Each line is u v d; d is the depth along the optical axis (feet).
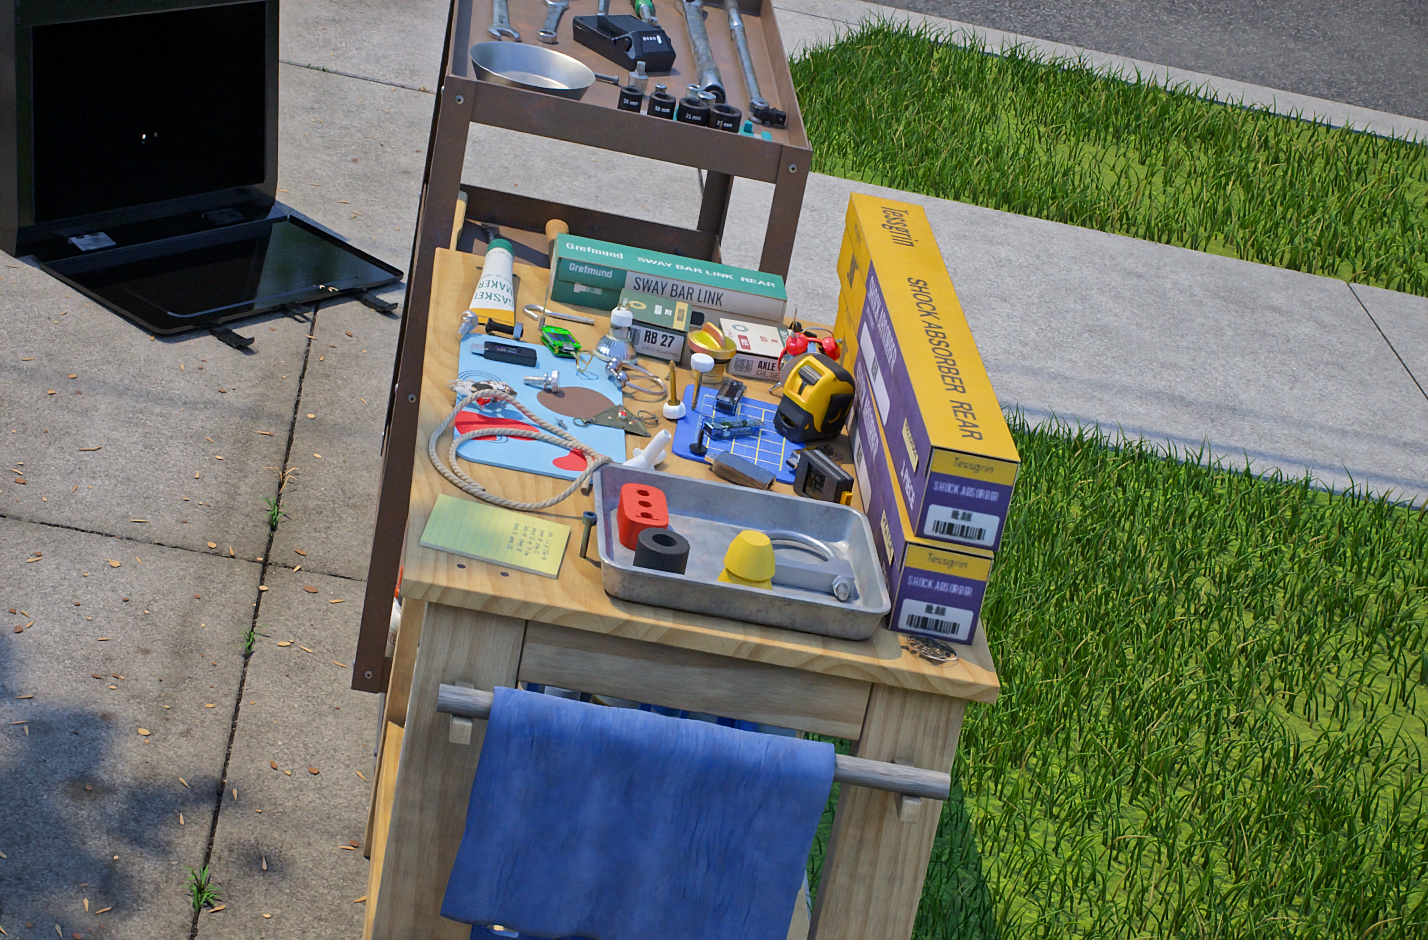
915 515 8.198
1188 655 14.009
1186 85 23.943
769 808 7.993
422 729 8.119
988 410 8.414
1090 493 15.653
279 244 16.307
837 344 9.557
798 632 8.113
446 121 10.256
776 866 8.071
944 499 8.148
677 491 8.596
